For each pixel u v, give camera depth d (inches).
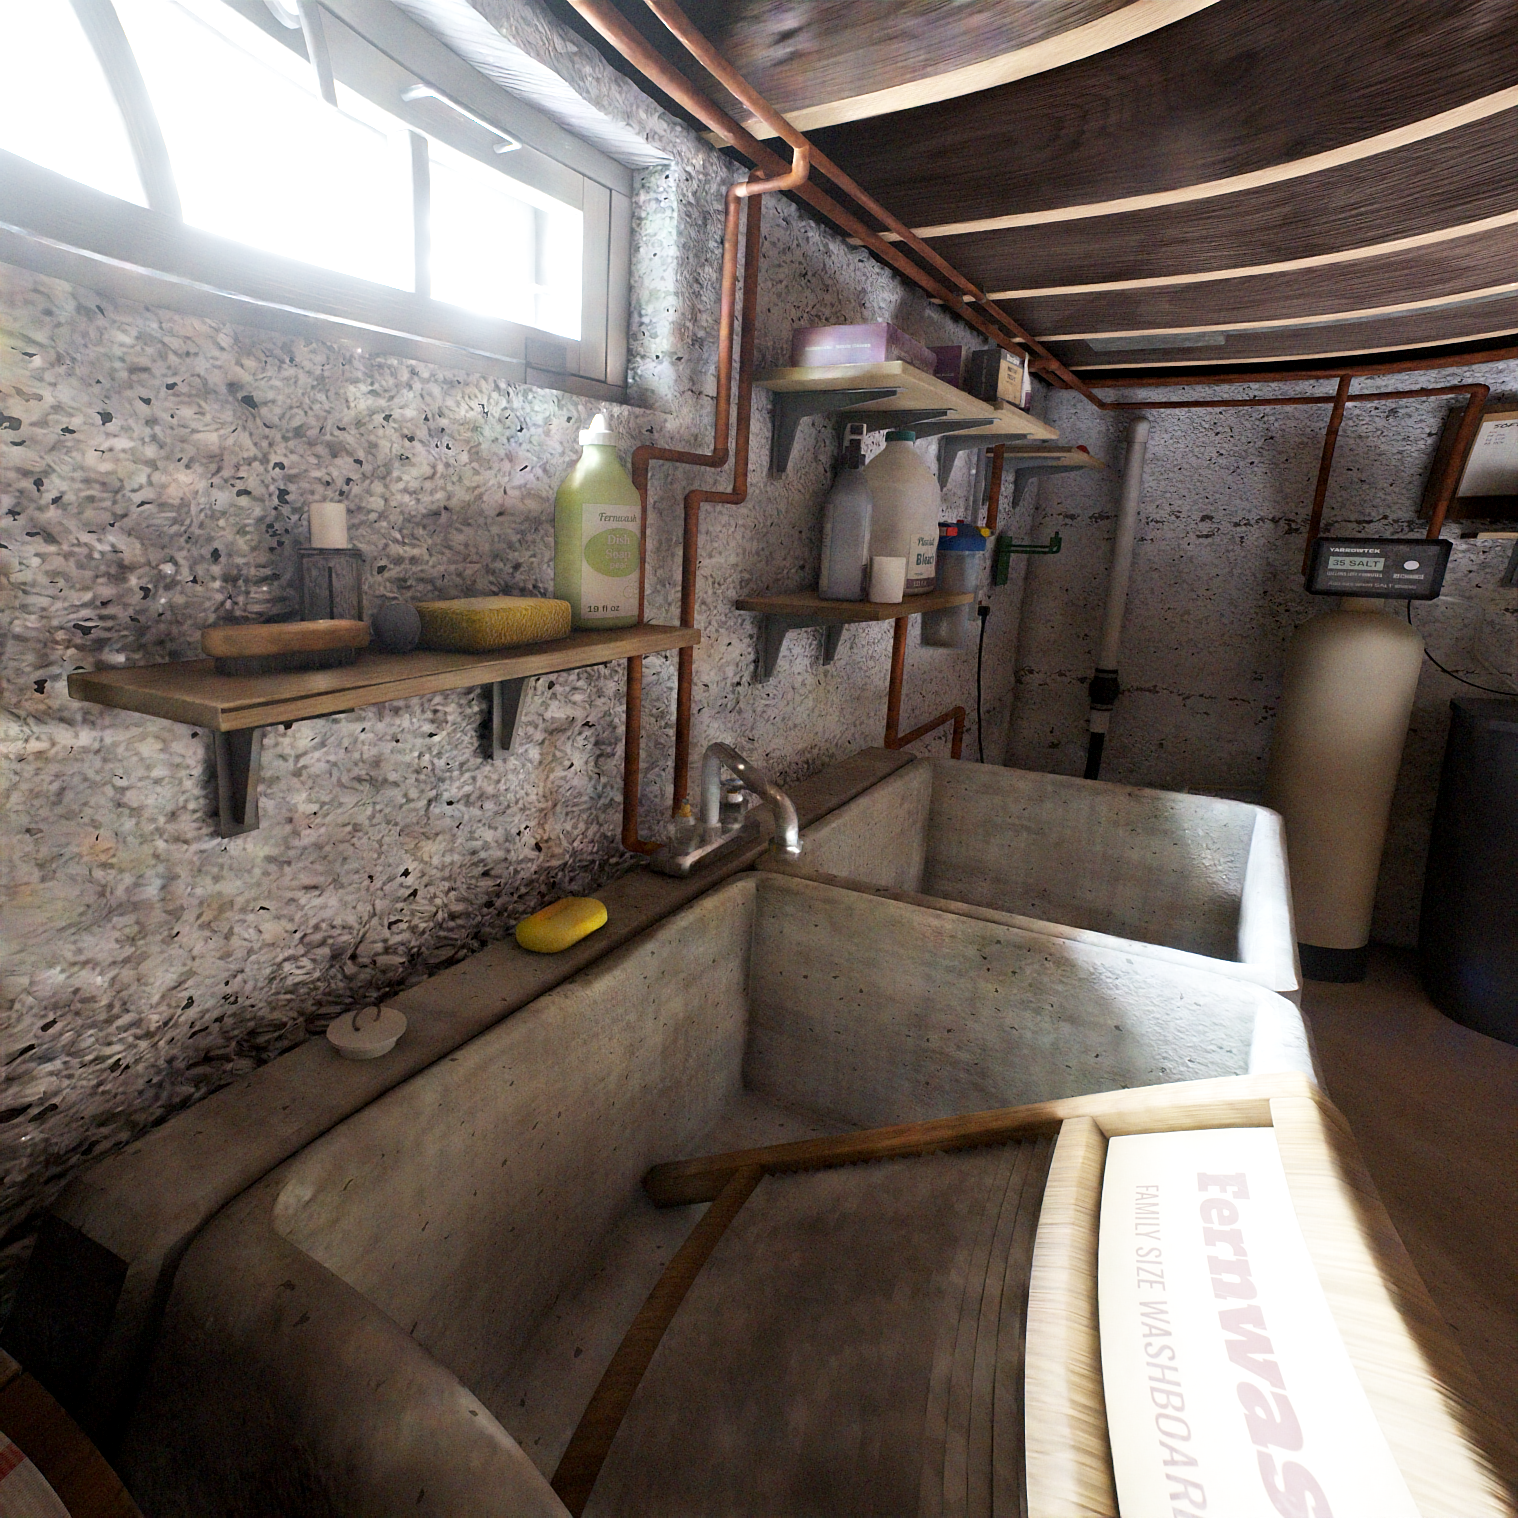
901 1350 21.09
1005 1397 19.40
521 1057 26.28
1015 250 63.45
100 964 22.96
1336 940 87.38
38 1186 23.41
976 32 33.78
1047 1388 18.47
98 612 21.50
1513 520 86.69
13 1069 22.36
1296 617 95.46
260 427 24.13
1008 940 33.43
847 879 38.27
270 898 27.04
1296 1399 17.88
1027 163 47.77
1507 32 40.52
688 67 39.24
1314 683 84.96
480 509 31.59
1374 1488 16.98
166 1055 25.14
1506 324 77.02
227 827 24.78
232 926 26.06
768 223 45.63
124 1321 19.74
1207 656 100.39
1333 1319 18.57
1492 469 85.85
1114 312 75.20
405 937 31.73
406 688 21.95
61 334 20.05
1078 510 104.53
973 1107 35.03
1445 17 41.13
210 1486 17.94
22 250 21.59
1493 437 85.60
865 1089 37.25
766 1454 21.06
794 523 52.68
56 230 22.05
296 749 27.05
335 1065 24.24
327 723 27.57
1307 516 93.84
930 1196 25.04
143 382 21.54
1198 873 52.12
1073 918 56.03
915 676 77.79
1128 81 45.41
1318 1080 25.72
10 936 21.31
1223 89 43.81
